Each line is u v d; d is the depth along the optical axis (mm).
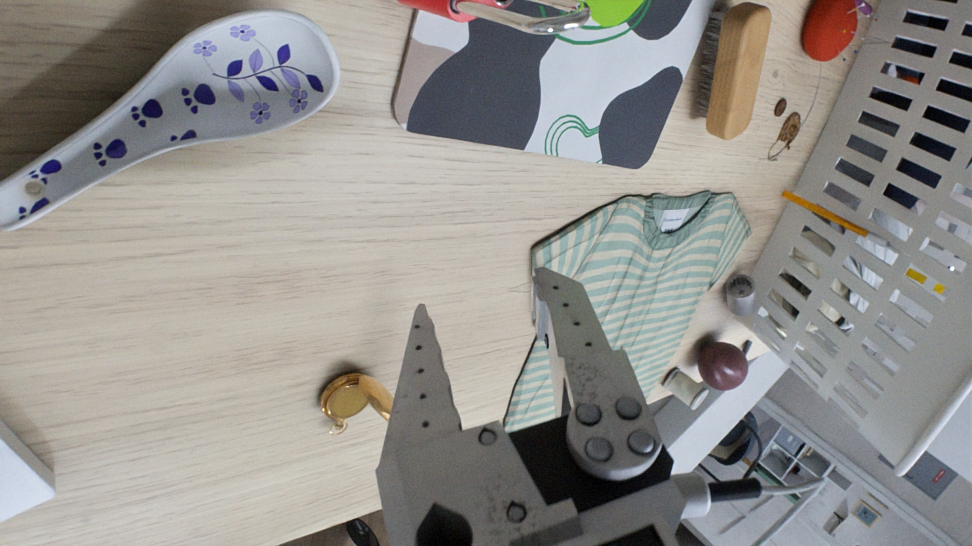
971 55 424
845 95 526
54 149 166
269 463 323
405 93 249
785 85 453
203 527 317
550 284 185
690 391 602
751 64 344
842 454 3926
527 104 294
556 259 377
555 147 323
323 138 240
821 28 407
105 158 182
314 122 234
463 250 327
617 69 320
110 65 177
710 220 485
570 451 123
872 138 504
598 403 129
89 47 170
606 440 120
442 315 346
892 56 483
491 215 326
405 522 113
